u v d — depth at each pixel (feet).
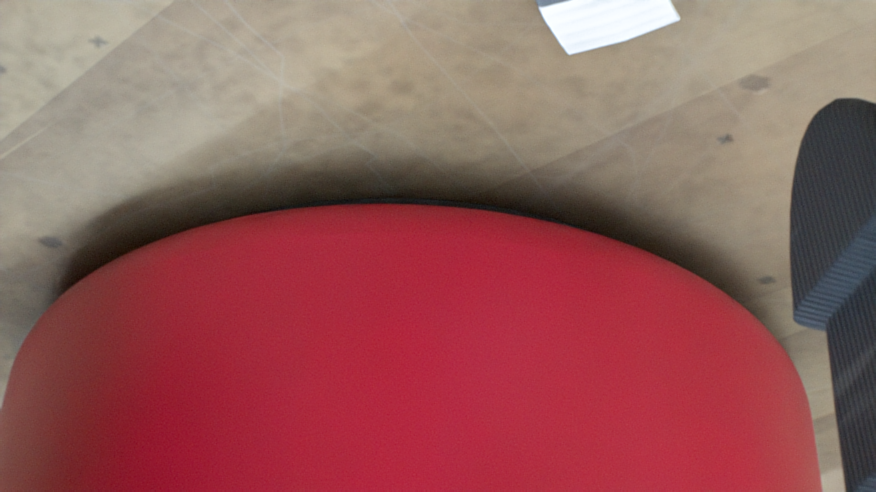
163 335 0.552
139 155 0.586
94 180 0.600
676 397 0.548
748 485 0.552
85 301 0.593
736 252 0.628
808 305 0.256
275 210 0.608
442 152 0.579
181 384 0.535
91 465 0.535
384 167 0.588
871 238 0.244
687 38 0.520
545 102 0.552
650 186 0.592
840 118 0.257
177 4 0.514
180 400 0.531
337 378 0.520
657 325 0.562
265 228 0.565
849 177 0.250
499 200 0.603
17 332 0.703
